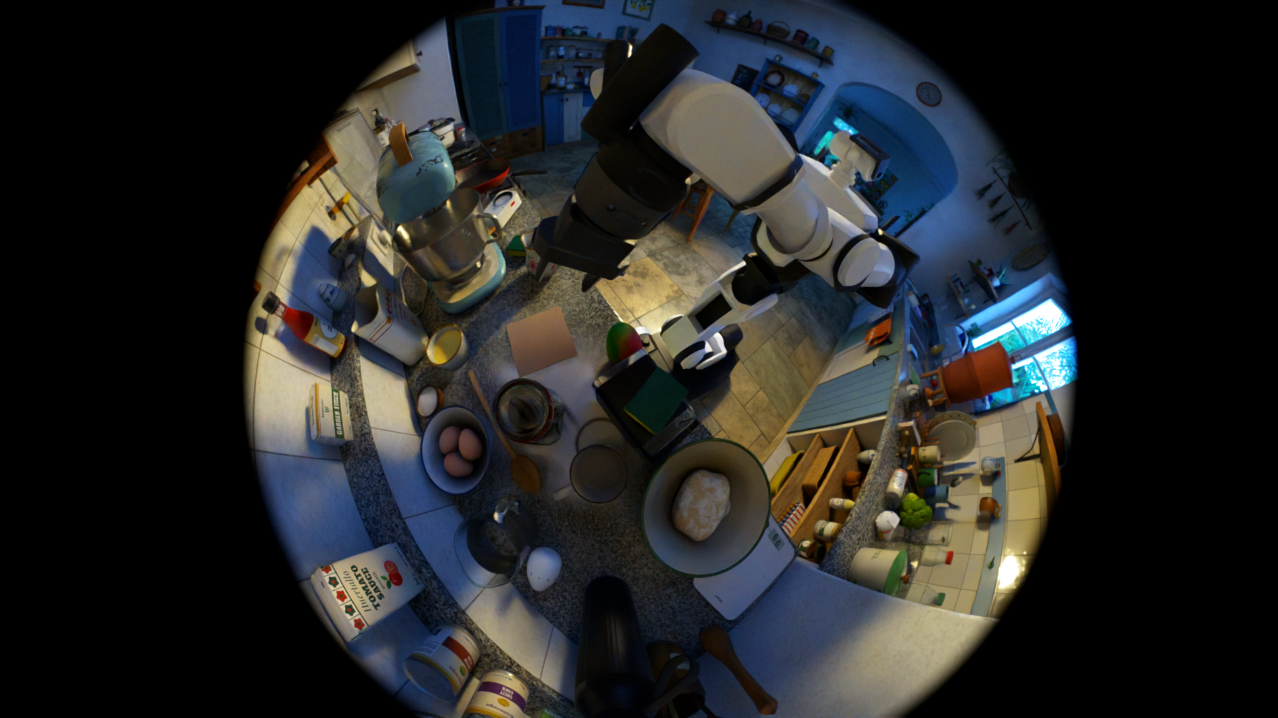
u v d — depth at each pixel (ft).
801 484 3.277
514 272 1.500
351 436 0.457
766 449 4.724
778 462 4.333
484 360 1.252
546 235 0.630
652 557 1.129
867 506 1.603
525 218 1.704
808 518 2.297
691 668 0.342
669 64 0.203
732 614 1.020
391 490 0.529
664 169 0.427
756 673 0.608
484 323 1.323
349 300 0.596
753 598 1.084
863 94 5.164
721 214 7.492
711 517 1.084
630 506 1.209
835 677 0.330
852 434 2.921
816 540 2.218
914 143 5.707
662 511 1.175
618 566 1.068
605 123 0.326
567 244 0.653
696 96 0.222
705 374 4.347
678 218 6.705
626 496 1.224
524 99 4.164
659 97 0.303
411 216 0.568
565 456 1.214
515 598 0.785
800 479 3.302
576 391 1.349
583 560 1.035
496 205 1.497
